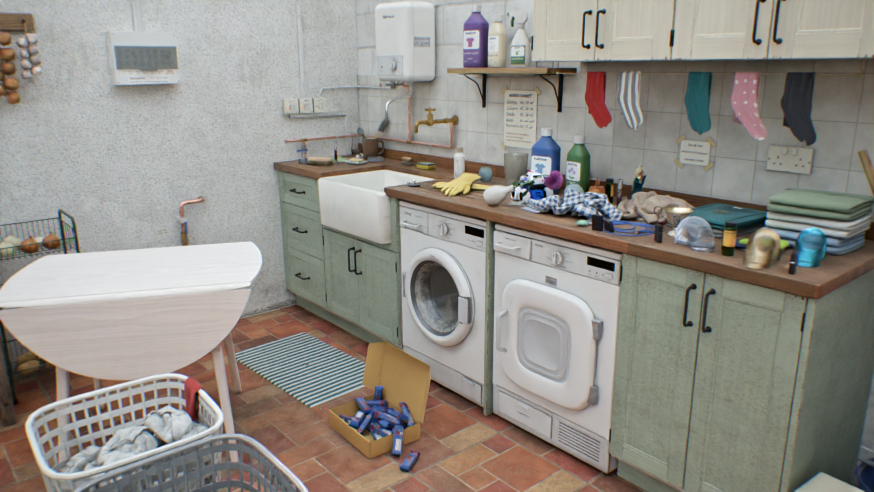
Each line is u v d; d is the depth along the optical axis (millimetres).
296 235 3963
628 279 2204
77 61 3211
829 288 1775
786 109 2045
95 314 2270
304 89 3983
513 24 3033
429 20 3518
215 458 1638
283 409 2960
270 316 4054
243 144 3826
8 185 3130
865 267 1930
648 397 2232
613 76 2790
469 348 2932
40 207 3232
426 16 3500
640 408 2265
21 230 3200
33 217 3222
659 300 2135
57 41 3142
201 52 3575
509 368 2693
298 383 3186
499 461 2562
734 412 2003
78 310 2253
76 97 3238
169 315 2334
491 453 2615
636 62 2697
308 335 3748
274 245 4080
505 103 3278
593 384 2403
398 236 3184
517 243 2576
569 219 2469
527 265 2575
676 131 2616
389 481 2444
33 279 2433
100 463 1565
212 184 3756
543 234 2499
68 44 3173
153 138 3504
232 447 1580
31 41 2993
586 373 2389
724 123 2464
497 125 3350
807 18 1917
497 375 2821
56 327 2249
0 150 3083
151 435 1686
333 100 4144
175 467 1561
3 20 2968
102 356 2311
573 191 2586
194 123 3625
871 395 2254
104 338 2298
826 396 1970
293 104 3942
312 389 3127
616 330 2306
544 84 3076
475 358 2913
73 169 3292
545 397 2567
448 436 2739
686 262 2005
